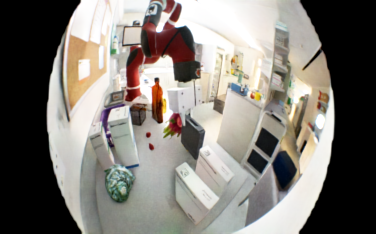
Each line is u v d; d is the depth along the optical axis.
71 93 0.106
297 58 1.128
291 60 1.597
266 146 1.027
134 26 0.539
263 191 0.532
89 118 0.276
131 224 0.144
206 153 0.229
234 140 1.580
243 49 3.818
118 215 0.146
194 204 0.159
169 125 0.438
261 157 1.083
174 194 0.264
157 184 0.280
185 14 1.953
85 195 0.083
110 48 0.709
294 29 0.442
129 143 0.266
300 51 0.746
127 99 0.738
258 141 1.133
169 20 0.506
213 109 3.186
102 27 0.296
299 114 2.484
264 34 1.522
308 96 1.477
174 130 0.431
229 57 3.960
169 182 0.295
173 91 0.315
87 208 0.062
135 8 1.240
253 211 0.519
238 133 1.496
